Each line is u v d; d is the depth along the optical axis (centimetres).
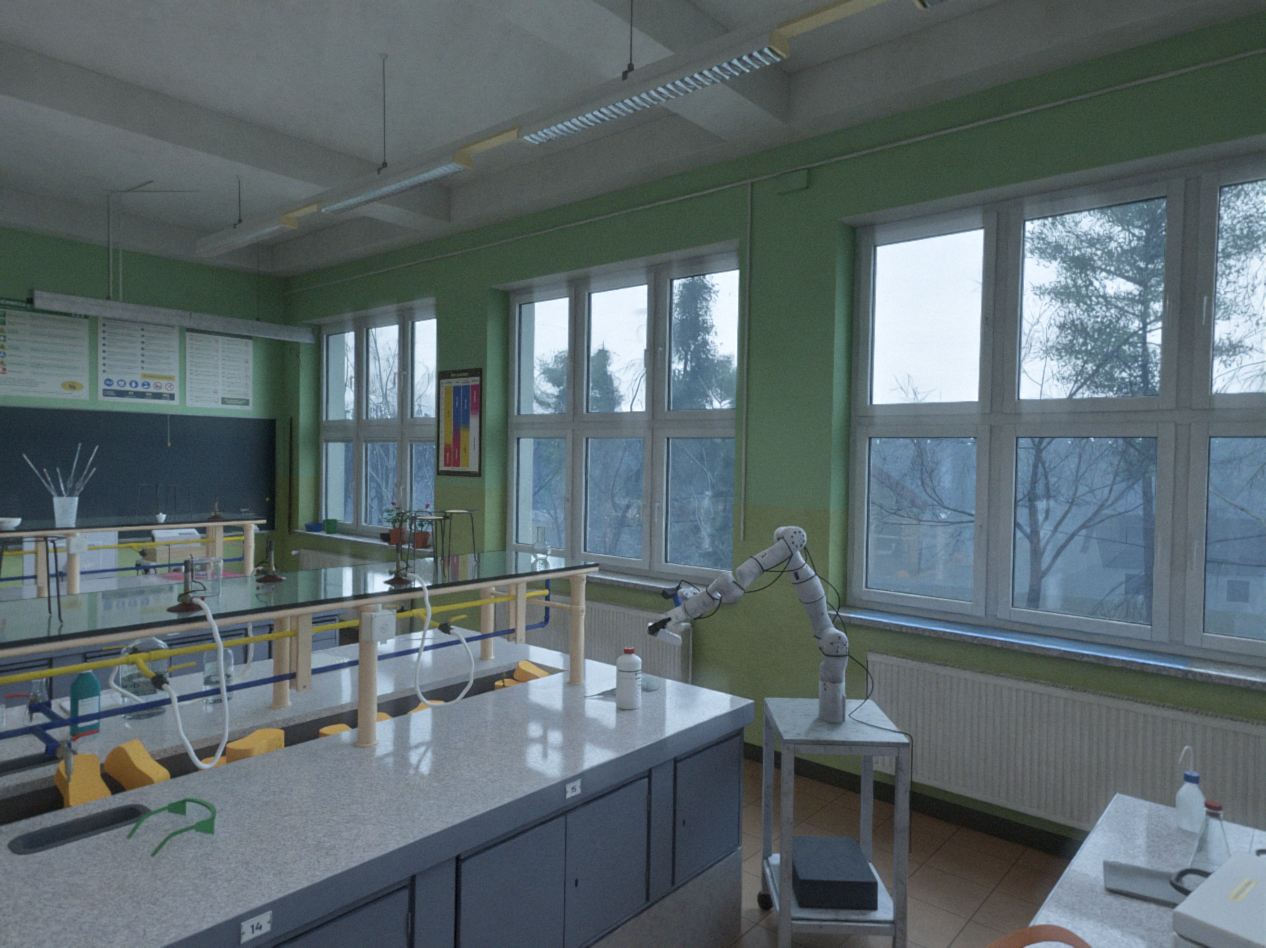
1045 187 387.0
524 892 222.5
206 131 496.7
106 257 734.8
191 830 196.0
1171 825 209.0
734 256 511.9
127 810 207.5
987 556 412.8
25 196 672.2
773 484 468.9
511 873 218.7
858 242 457.4
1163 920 165.8
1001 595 406.5
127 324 748.1
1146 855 192.7
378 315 779.0
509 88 458.3
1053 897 173.0
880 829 394.4
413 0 372.4
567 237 578.6
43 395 702.0
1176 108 342.2
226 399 815.3
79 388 721.4
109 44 421.7
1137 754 341.6
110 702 290.8
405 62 430.9
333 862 181.4
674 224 515.3
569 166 545.6
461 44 410.7
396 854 188.3
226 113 502.5
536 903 226.1
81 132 469.7
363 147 552.0
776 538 294.7
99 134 471.8
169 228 752.9
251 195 662.5
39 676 212.9
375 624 245.6
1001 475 406.1
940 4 368.4
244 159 514.0
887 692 411.9
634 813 257.4
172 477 778.3
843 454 455.8
